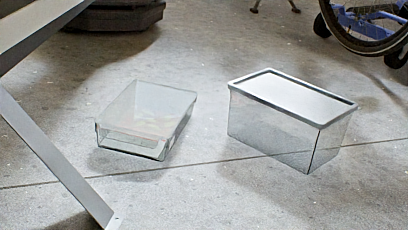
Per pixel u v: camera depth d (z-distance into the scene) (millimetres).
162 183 1319
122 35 2226
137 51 2085
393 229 1262
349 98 1917
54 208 1187
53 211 1177
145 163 1389
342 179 1431
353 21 2504
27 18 749
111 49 2072
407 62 2340
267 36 2435
